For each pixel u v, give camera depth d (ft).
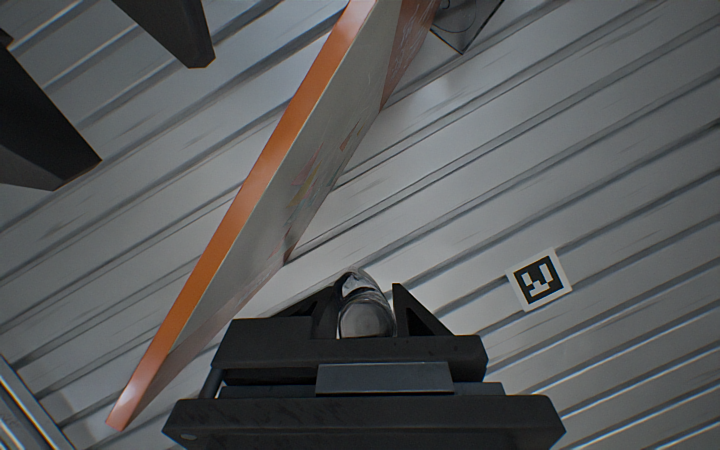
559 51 0.821
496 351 0.916
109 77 0.818
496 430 0.210
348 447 0.215
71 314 0.927
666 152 0.836
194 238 0.882
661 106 0.820
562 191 0.839
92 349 0.944
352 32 0.237
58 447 0.961
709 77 0.823
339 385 0.251
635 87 0.794
